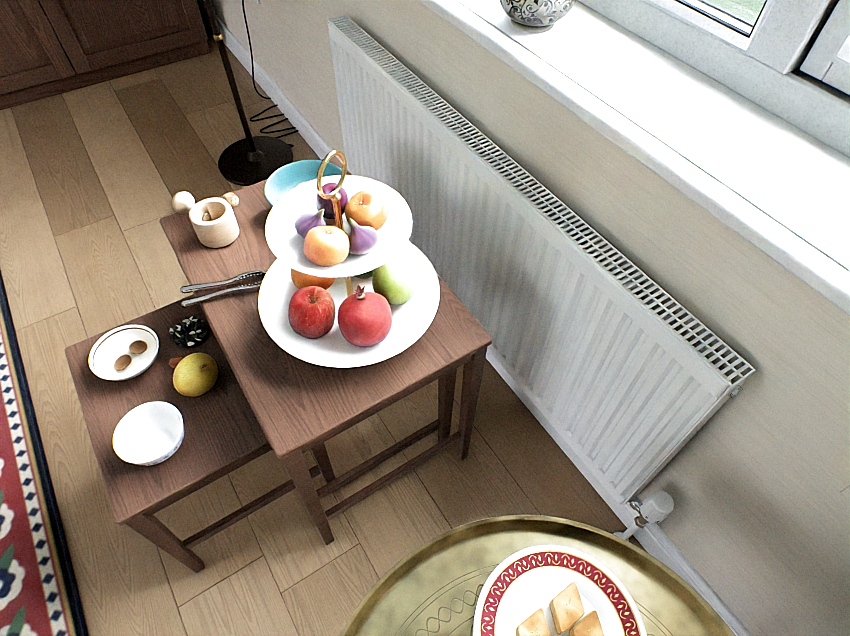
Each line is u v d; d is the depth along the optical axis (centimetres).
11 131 212.8
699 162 71.3
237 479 131.7
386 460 135.1
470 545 79.4
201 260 104.1
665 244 81.6
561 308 99.6
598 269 86.1
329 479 123.7
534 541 79.9
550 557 76.7
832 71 71.3
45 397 144.2
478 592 75.8
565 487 131.7
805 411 73.3
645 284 83.7
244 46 234.0
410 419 141.8
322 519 110.2
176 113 221.5
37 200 189.5
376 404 86.7
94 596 116.2
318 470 118.6
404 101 116.7
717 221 72.2
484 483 132.0
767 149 73.2
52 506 126.8
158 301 163.8
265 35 202.7
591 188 89.9
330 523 125.9
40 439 136.3
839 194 67.9
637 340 86.1
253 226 109.8
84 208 187.5
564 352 105.4
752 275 71.3
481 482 132.1
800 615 91.4
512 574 75.4
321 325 85.5
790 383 73.4
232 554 121.6
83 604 115.2
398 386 88.4
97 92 229.8
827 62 71.4
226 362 106.0
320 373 89.6
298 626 113.4
